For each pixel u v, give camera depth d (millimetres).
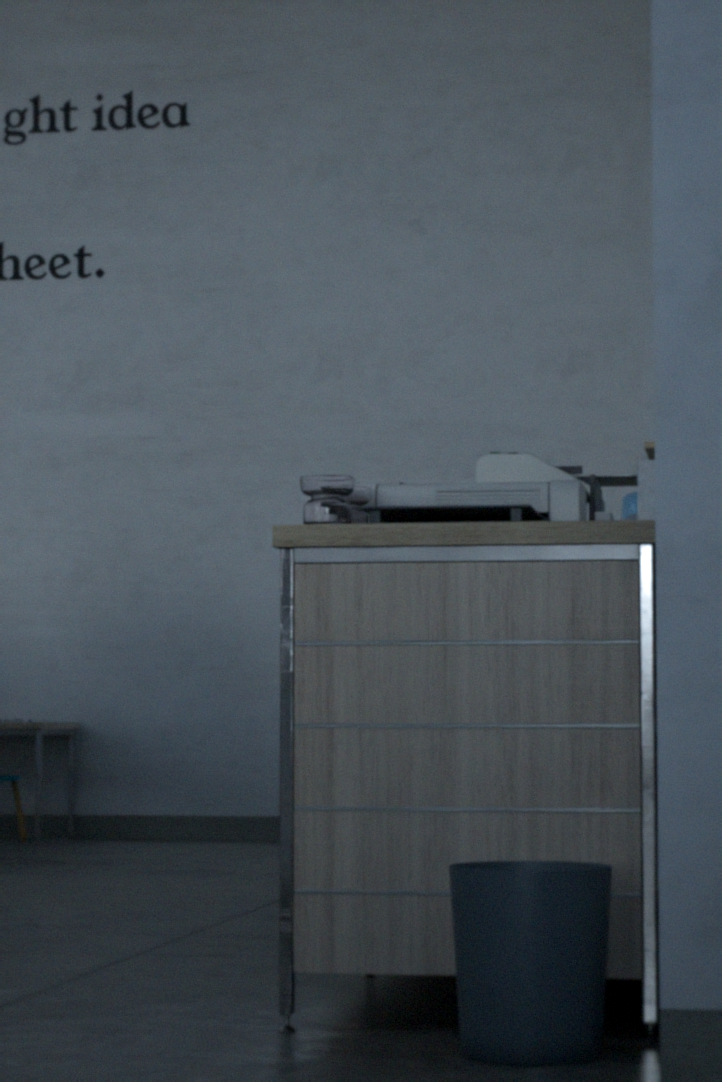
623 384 10878
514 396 10954
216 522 11134
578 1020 3847
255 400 11148
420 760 4229
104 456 11244
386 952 4213
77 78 11405
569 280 10954
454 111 11099
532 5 11078
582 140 10993
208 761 11055
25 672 11226
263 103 11249
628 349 10887
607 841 4166
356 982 5039
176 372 11218
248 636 11069
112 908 7011
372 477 11032
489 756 4210
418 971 4202
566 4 11052
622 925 4151
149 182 11309
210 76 11300
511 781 4200
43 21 11453
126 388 11251
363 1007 4602
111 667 11162
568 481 4622
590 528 4198
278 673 11033
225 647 11082
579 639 4200
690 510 3724
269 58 11261
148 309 11263
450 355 11016
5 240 11402
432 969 4198
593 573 4205
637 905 4150
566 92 11022
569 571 4212
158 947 5812
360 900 4227
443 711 4229
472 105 11088
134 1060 3887
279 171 11212
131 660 11149
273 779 11000
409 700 4240
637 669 4180
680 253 3757
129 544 11192
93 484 11242
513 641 4225
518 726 4206
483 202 11045
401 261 11086
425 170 11100
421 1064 3842
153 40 11358
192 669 11099
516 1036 3828
